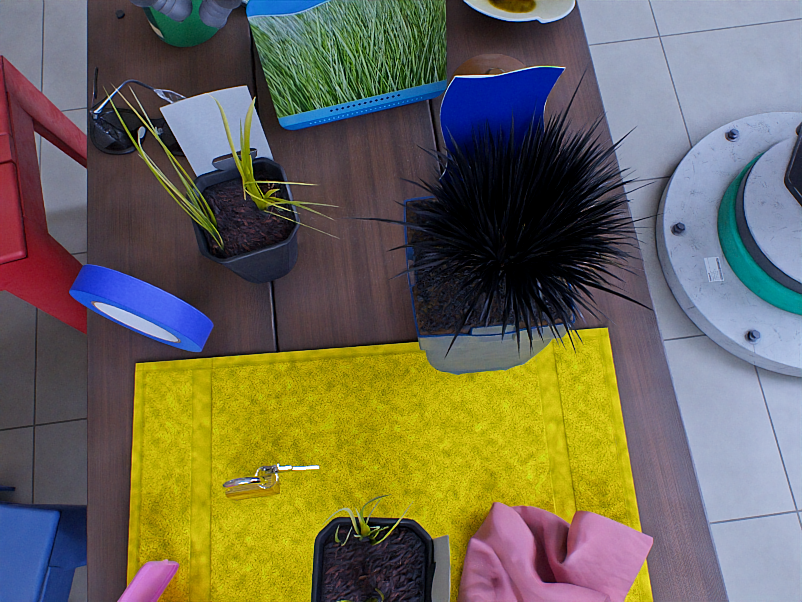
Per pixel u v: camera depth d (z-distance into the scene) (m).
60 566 0.799
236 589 0.657
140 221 0.775
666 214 1.315
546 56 0.829
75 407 1.273
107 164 0.797
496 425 0.697
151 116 0.814
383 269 0.753
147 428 0.702
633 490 0.677
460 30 0.842
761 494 1.209
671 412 0.703
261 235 0.673
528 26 0.842
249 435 0.699
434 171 0.787
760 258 1.206
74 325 1.068
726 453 1.230
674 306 1.311
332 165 0.791
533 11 0.836
